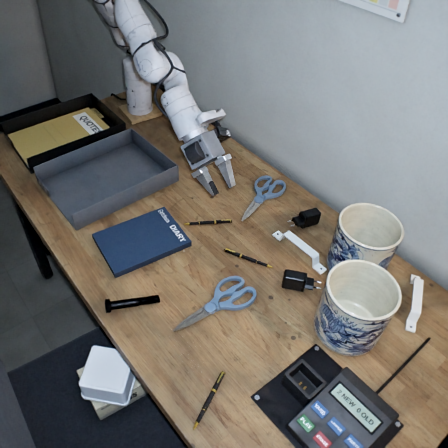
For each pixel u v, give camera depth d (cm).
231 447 76.1
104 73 216.4
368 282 93.0
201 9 136.2
